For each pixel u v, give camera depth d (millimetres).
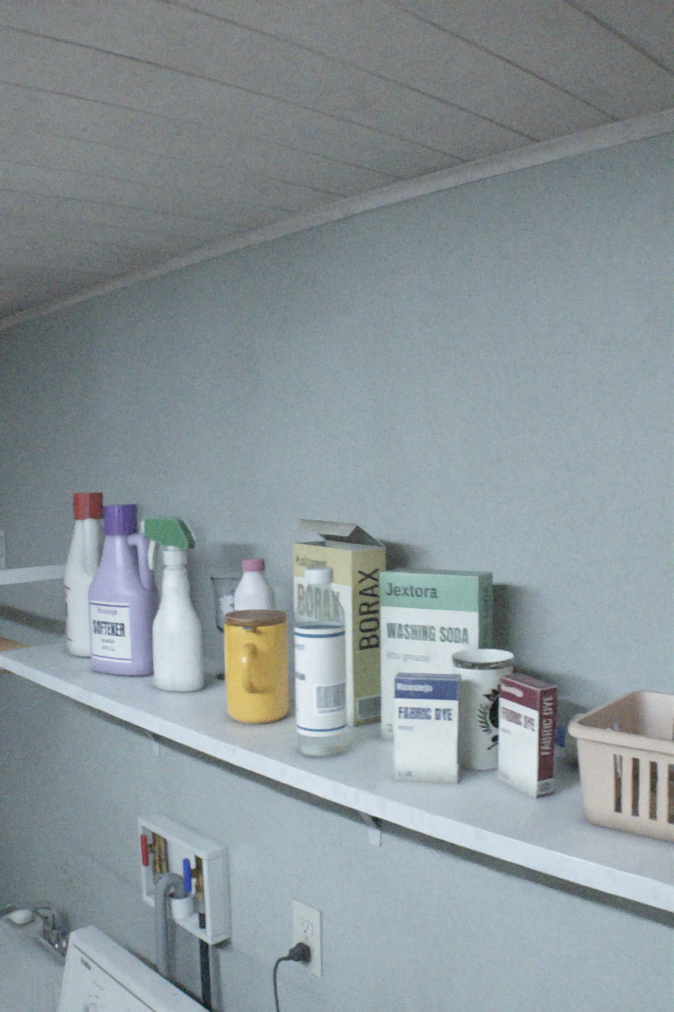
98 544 1641
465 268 1180
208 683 1442
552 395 1090
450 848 1236
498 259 1139
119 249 1580
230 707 1218
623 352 1014
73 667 1559
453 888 1233
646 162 974
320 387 1398
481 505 1179
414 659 1104
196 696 1361
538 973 1124
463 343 1189
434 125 1009
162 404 1727
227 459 1580
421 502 1256
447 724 958
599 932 1055
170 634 1382
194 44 783
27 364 2180
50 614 2134
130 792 1891
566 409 1076
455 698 954
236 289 1544
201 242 1560
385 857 1332
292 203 1334
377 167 1168
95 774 2007
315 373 1405
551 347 1088
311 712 1060
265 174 1188
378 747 1097
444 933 1247
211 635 1638
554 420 1090
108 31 745
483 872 1192
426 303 1233
